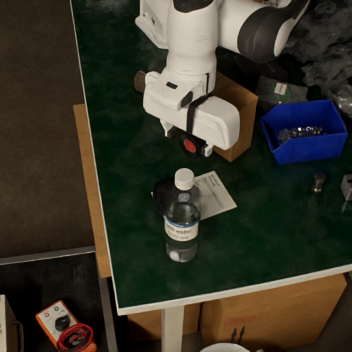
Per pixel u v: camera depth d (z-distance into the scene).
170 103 0.944
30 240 2.073
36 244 2.058
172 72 0.965
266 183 1.165
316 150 1.176
